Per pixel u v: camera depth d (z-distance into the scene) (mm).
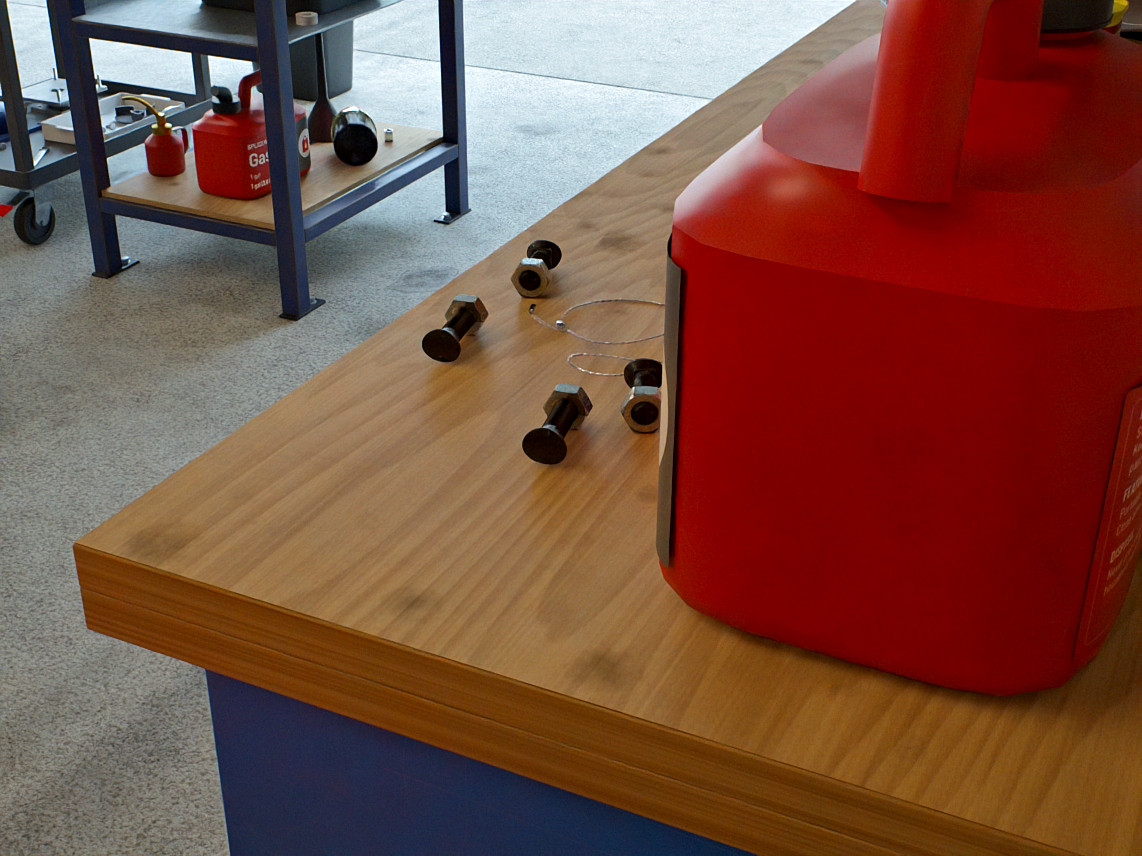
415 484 563
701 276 428
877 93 398
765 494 446
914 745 435
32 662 1933
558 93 4253
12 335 2805
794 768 427
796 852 439
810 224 414
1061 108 455
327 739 523
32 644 1967
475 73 4432
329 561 517
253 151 2881
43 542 2182
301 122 2995
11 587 2081
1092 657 457
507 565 516
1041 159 419
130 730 1817
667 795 452
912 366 407
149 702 1864
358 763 521
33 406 2555
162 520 540
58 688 1887
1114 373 396
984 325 394
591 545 527
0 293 2977
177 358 2724
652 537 532
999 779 422
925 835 416
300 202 2798
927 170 393
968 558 426
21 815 1687
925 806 413
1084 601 432
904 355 407
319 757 529
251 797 556
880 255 404
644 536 533
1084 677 463
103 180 2973
